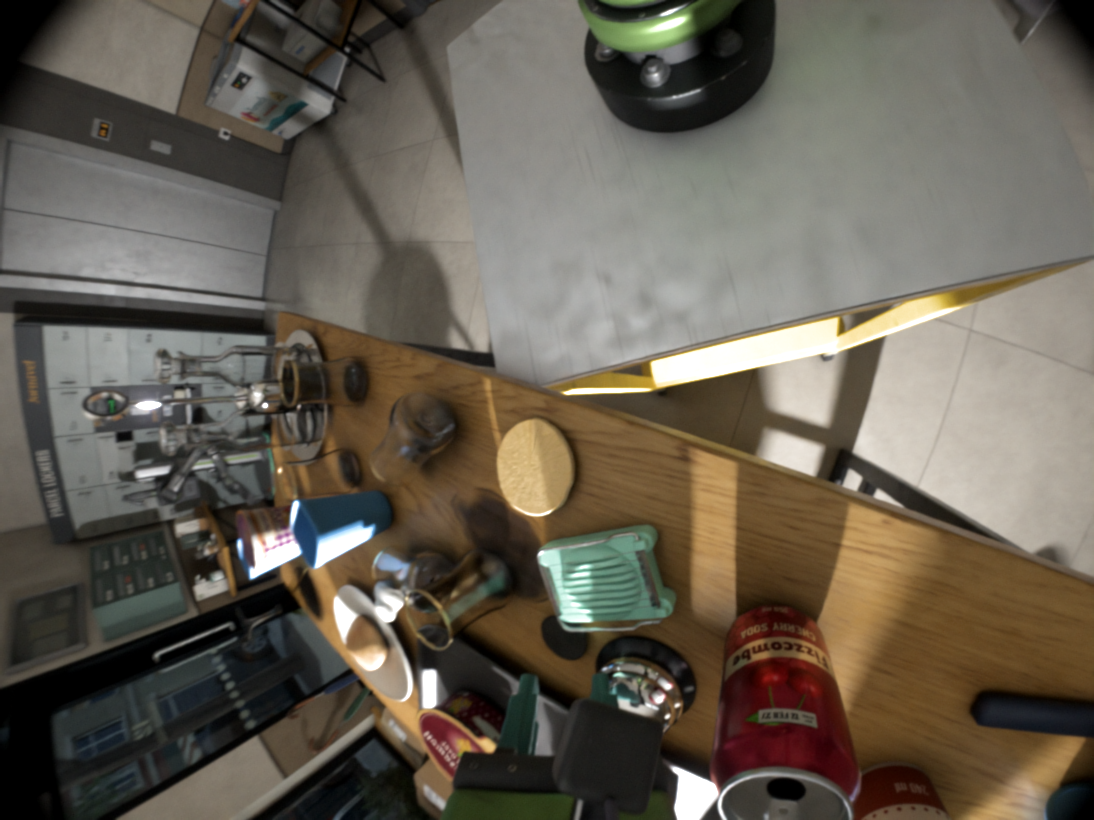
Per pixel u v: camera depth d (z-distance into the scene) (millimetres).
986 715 117
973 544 135
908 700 151
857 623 169
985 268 160
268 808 985
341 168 2030
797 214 221
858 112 185
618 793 61
